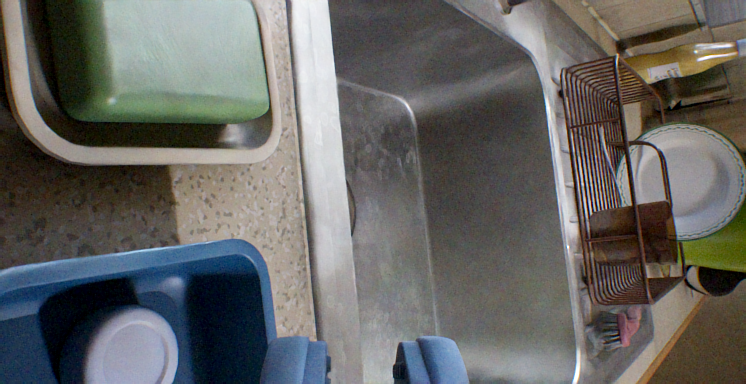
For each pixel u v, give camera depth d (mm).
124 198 235
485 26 595
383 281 699
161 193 250
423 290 775
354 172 679
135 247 237
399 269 732
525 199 741
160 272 233
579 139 800
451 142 788
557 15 825
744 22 1162
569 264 717
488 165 764
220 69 244
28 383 193
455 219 782
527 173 741
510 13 639
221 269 239
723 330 2357
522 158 744
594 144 937
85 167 223
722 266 1366
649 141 947
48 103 211
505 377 712
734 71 1562
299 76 332
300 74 333
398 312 718
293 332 305
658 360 1117
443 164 792
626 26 1116
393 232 732
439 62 680
